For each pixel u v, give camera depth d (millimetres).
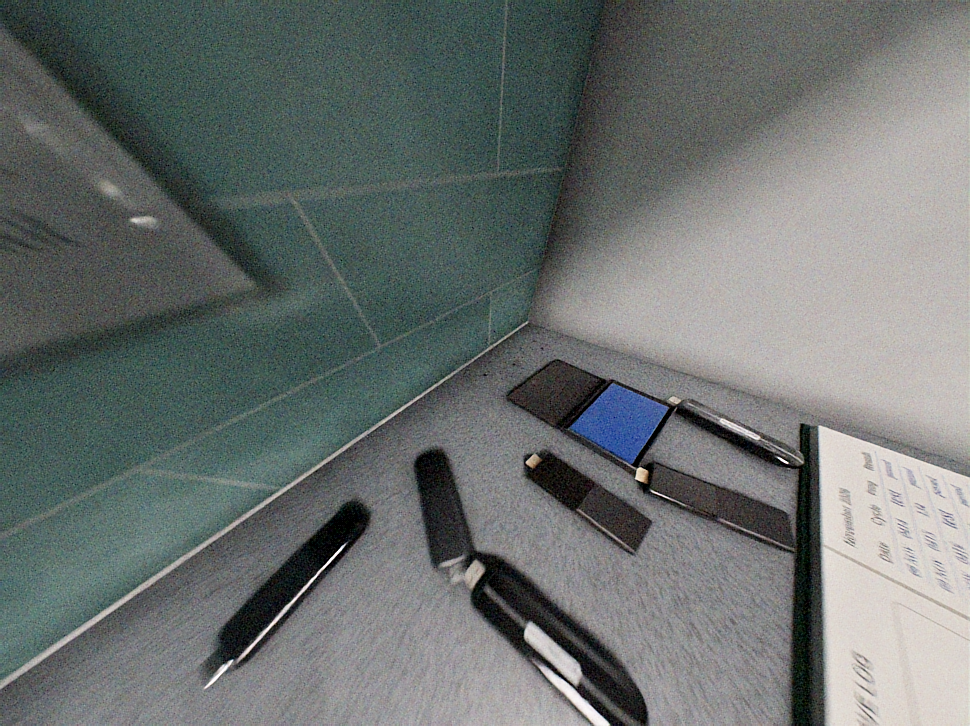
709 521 186
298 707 127
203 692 131
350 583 163
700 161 188
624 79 181
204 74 72
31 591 119
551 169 215
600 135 209
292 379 153
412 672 135
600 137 210
